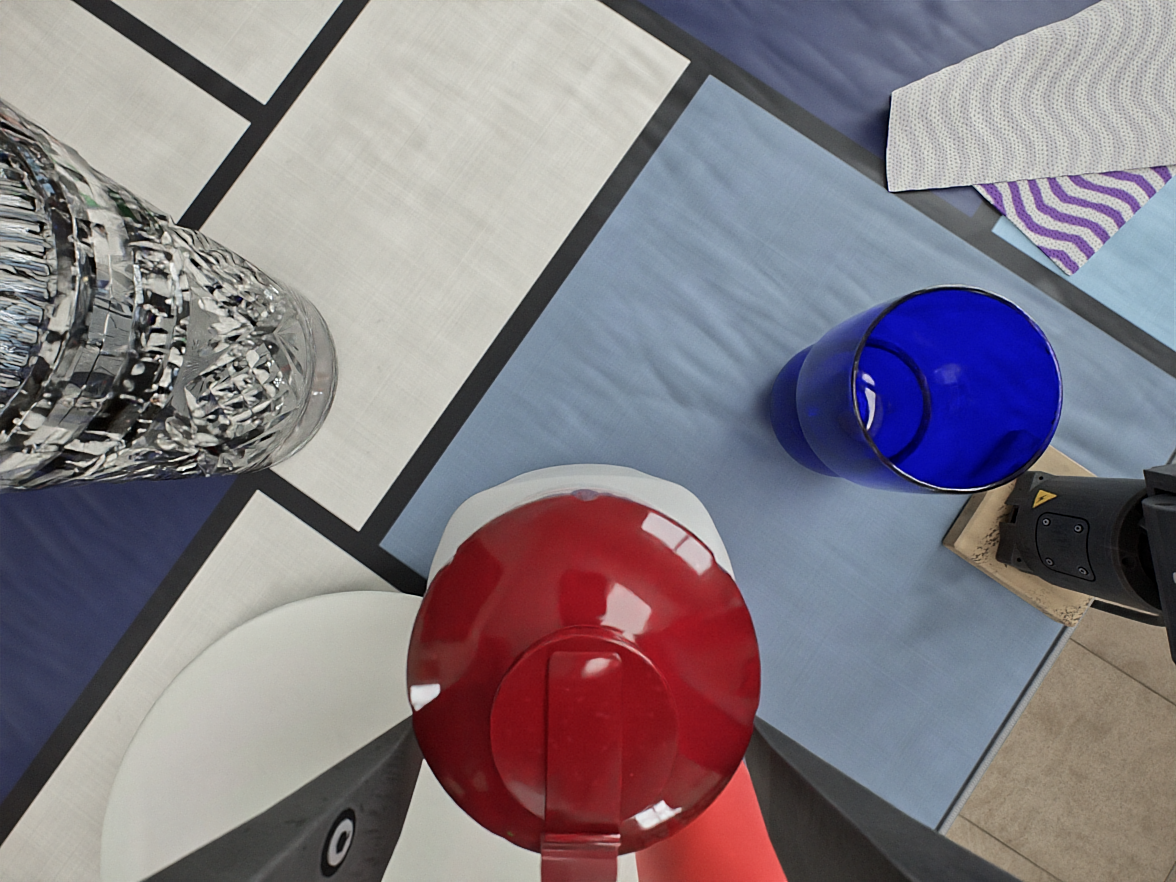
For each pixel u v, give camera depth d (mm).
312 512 286
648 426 287
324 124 298
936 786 276
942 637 280
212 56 300
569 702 77
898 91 284
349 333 291
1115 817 1030
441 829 268
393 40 300
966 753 277
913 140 291
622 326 290
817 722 278
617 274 292
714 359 289
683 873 148
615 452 287
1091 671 1045
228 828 264
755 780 100
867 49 298
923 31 299
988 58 286
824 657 280
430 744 94
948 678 279
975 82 287
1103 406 287
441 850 267
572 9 301
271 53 300
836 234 293
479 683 89
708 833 157
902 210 293
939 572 282
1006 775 1035
